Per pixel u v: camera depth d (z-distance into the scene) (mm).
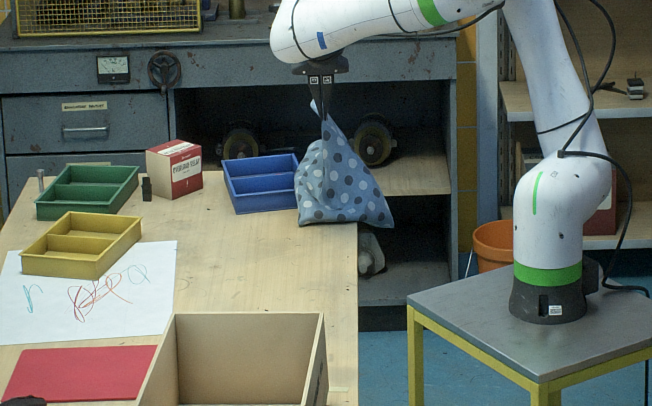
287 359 2924
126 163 5295
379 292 5458
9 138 5274
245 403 2950
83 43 5174
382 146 5467
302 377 2930
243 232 3725
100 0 5205
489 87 5923
